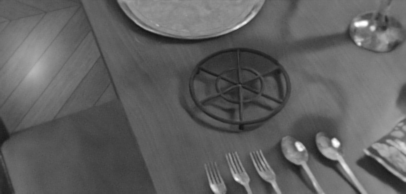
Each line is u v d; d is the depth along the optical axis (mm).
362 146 2006
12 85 2974
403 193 1947
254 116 2043
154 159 1982
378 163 1984
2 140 2345
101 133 2344
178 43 2147
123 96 2067
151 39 2152
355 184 1956
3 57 3032
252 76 2100
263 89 2054
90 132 2346
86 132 2347
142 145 2000
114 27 2170
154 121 2033
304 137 2016
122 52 2131
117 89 2077
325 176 1965
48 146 2322
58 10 3139
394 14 2200
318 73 2107
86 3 2207
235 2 2210
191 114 2044
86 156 2311
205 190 1944
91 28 2171
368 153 1967
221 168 1972
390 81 2097
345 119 2042
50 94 2958
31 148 2322
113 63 2115
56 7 3146
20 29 3094
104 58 2122
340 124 2035
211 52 2135
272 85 2088
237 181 1946
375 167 1979
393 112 2053
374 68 2116
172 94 2071
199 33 2160
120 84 2084
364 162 1985
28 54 3040
